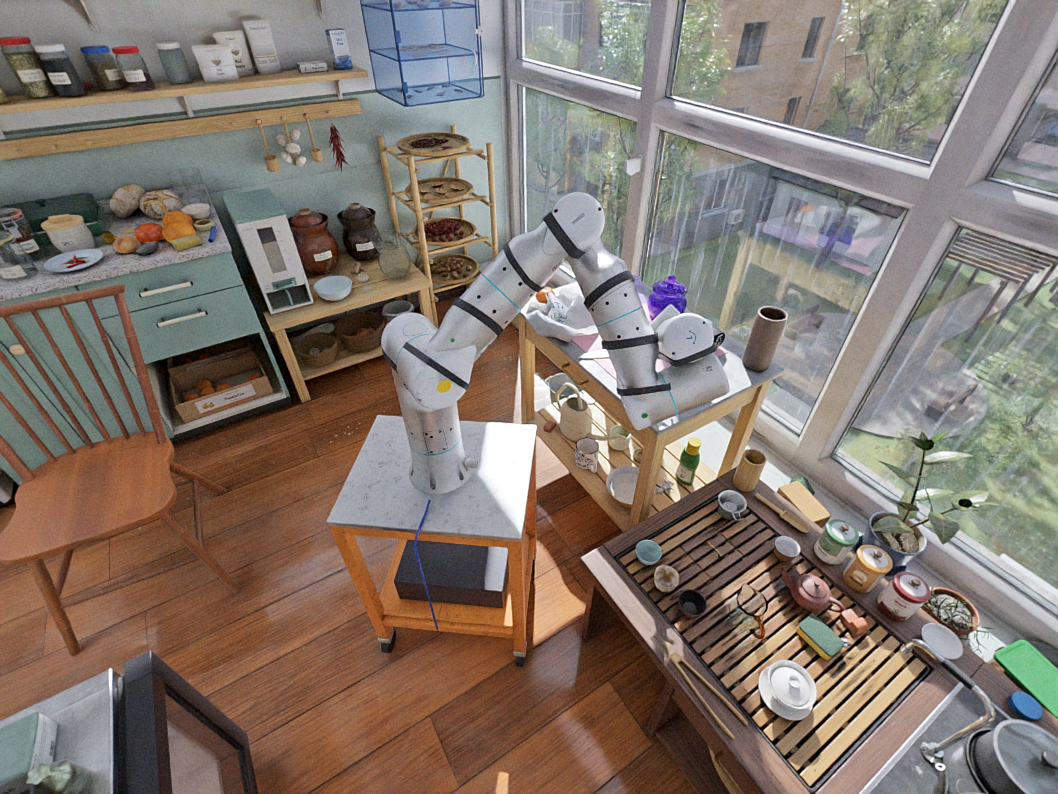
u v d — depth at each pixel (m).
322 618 1.717
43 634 1.679
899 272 1.425
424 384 0.951
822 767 1.002
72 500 1.544
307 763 1.410
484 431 1.404
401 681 1.568
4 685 1.562
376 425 1.423
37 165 1.964
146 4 1.881
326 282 2.421
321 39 2.212
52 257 1.836
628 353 1.026
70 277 1.727
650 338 1.025
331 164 2.505
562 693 1.542
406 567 1.504
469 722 1.484
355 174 2.589
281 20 2.107
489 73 2.662
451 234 2.787
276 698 1.533
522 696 1.536
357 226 2.520
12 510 2.052
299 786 1.371
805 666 1.190
